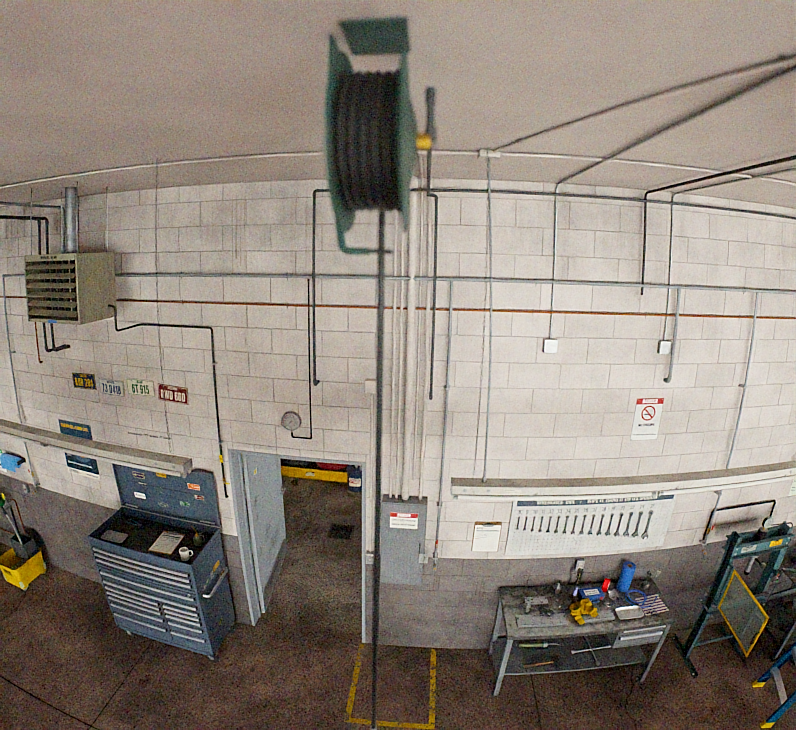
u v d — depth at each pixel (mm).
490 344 2178
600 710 2567
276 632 3711
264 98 1369
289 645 3551
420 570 3302
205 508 3561
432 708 2839
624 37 814
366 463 3366
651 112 1278
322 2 777
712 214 2801
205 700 2766
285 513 5958
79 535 3917
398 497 3331
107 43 847
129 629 3242
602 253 2955
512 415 3181
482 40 931
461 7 785
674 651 3012
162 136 1759
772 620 2772
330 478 6941
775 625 2693
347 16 839
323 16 837
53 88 1050
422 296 3149
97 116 1378
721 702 2238
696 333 2930
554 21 799
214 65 1066
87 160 2070
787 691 2017
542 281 2966
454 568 3408
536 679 3048
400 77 757
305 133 1847
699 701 2342
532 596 3206
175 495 3574
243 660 3296
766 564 2761
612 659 2943
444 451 3207
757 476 1980
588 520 3195
